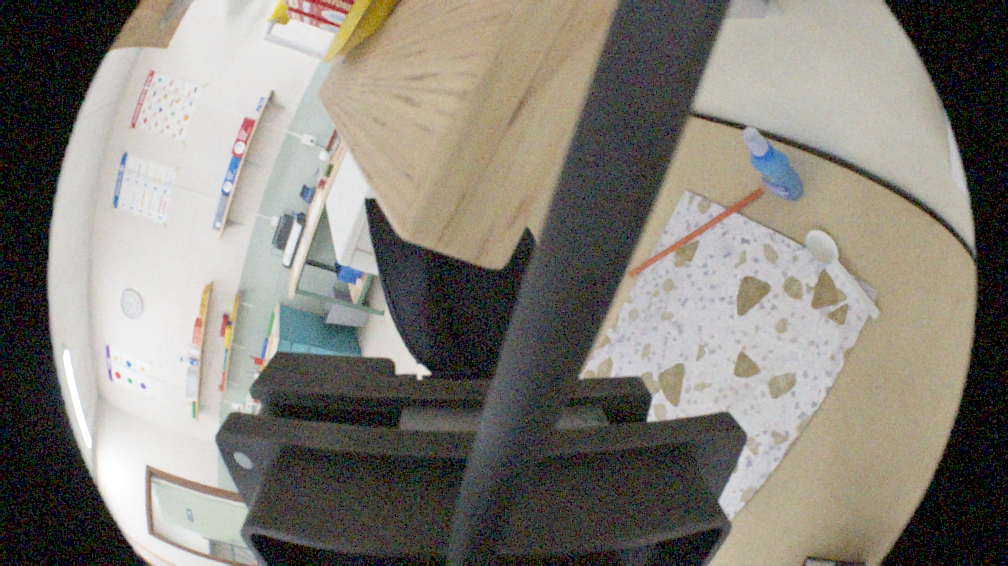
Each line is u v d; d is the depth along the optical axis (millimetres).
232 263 3014
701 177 452
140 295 2610
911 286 226
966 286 150
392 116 76
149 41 274
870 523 184
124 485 1962
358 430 70
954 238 174
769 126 380
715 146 443
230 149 2633
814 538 232
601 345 509
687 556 66
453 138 51
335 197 874
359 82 141
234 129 2582
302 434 66
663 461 70
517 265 142
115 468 2009
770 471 300
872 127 216
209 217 2758
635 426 75
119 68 1412
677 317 435
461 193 55
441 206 55
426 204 54
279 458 64
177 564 1757
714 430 72
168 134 2270
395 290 138
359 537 51
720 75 343
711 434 71
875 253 266
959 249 165
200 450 3296
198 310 2992
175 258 2711
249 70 2430
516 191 59
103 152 1860
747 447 328
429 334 127
